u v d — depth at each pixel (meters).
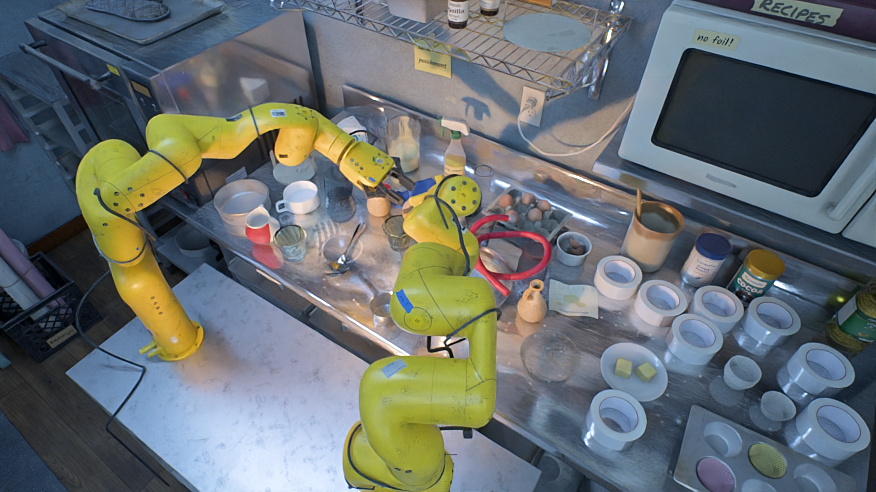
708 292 1.294
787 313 1.251
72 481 1.894
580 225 1.526
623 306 1.322
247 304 1.463
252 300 1.472
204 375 1.309
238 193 1.626
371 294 1.353
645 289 1.298
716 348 1.179
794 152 0.803
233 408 1.247
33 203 2.538
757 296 1.289
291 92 1.831
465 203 0.921
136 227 1.083
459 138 1.556
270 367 1.324
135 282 1.132
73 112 2.412
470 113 1.674
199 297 1.481
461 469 1.145
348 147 1.219
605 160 0.998
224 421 1.225
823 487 1.003
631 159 0.966
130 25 1.599
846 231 0.823
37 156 2.464
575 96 1.417
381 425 0.629
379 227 1.525
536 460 1.700
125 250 1.076
